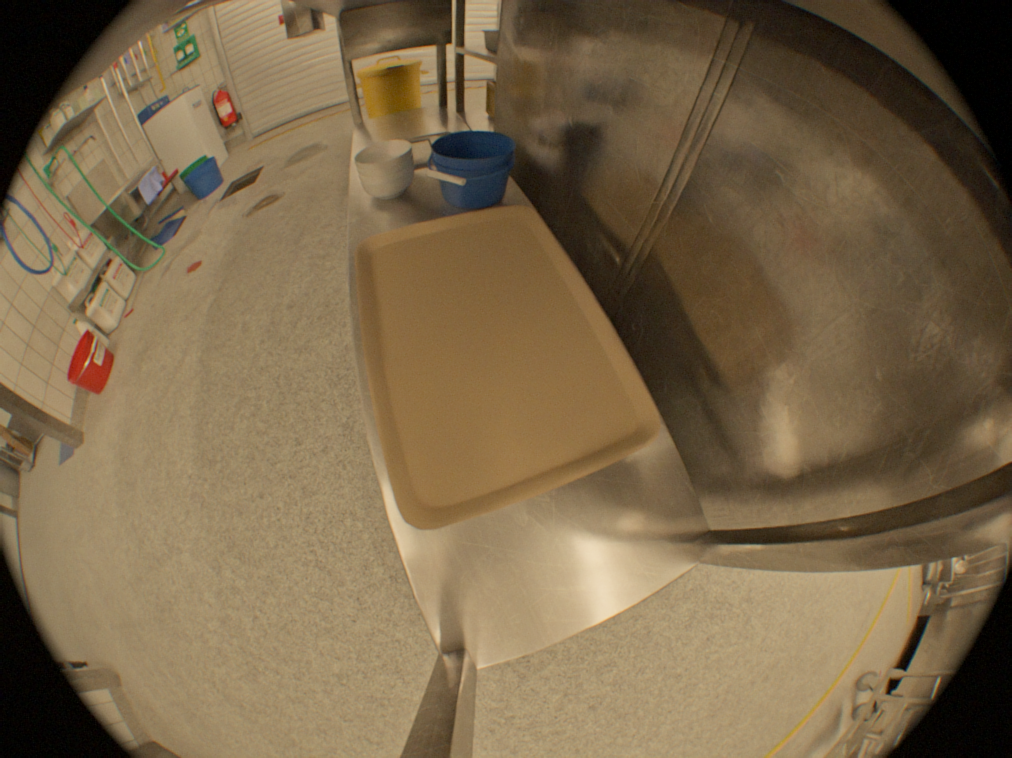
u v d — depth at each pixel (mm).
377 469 369
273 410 621
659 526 359
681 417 440
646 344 481
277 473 560
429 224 540
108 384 550
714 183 246
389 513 347
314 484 562
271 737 215
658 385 480
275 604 427
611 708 380
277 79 1197
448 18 460
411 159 550
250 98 1197
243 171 1218
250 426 596
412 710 362
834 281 157
